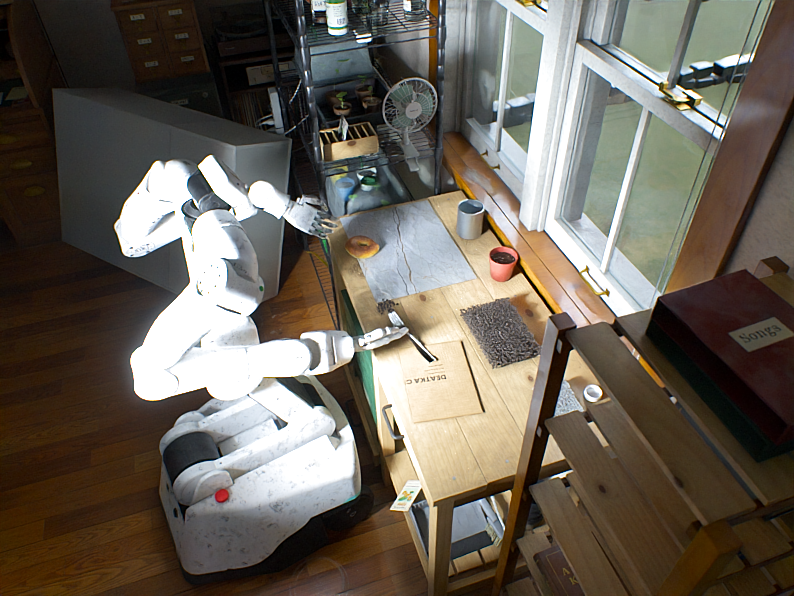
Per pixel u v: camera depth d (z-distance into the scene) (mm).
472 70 2136
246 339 1526
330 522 1983
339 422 2025
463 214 1898
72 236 3082
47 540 2092
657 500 875
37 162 3035
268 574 1984
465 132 2281
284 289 2996
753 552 817
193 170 1436
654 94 1255
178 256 2725
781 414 640
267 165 2573
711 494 657
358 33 1863
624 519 856
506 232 1855
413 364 1576
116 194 2817
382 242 1957
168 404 2502
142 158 2660
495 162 2084
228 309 1216
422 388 1518
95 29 3347
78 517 2151
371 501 2043
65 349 2747
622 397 754
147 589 1961
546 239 1824
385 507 2142
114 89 3061
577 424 974
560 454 1374
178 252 2718
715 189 1027
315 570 1989
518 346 1594
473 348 1620
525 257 1766
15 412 2497
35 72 2922
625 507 869
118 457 2325
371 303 1754
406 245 1942
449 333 1658
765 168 927
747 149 944
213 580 1907
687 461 687
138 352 1284
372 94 2375
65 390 2573
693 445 702
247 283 1210
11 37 2733
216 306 1190
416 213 2068
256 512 1775
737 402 695
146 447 2354
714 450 907
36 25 3144
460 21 2046
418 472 1479
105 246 2970
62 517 2153
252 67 3331
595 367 791
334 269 2148
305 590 1943
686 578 675
